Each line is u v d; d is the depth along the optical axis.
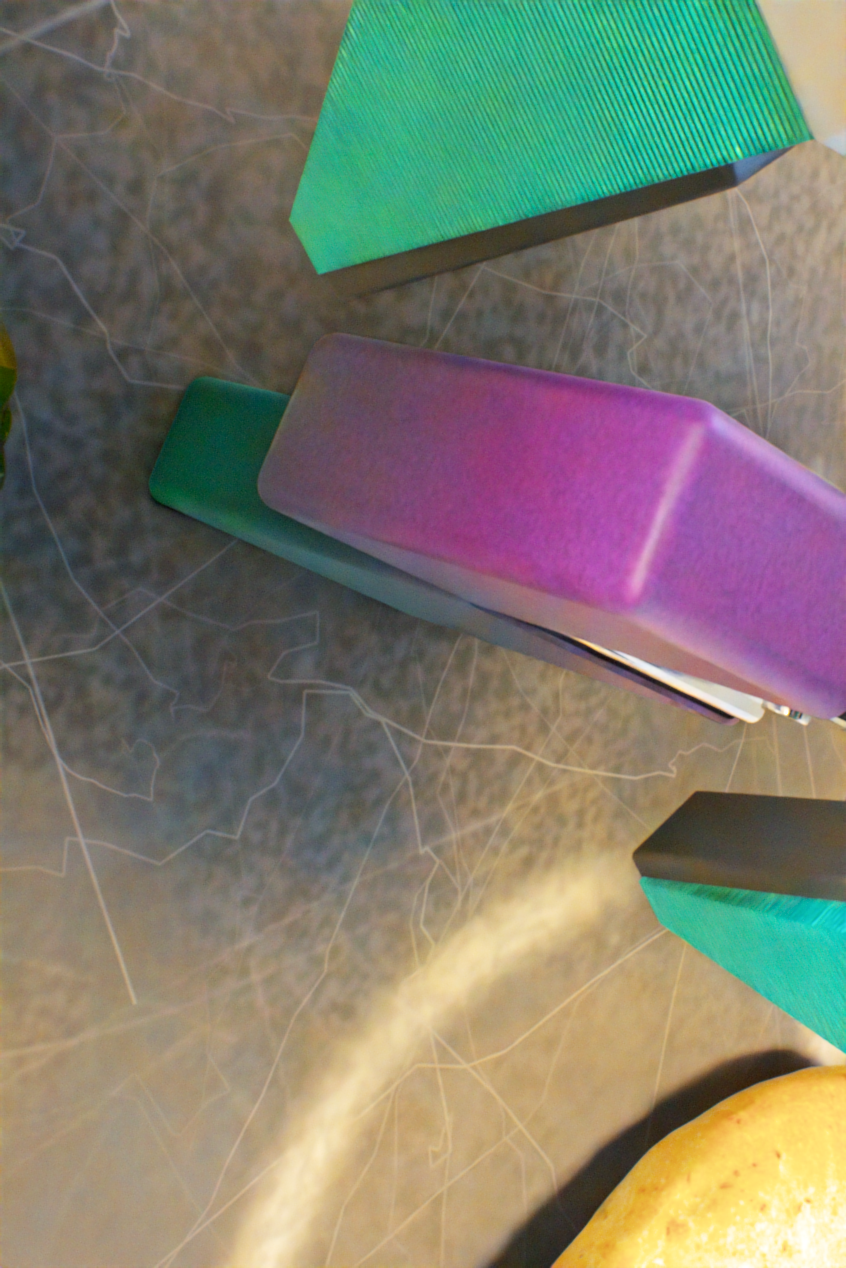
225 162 0.135
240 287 0.138
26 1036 0.140
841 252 0.184
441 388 0.090
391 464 0.090
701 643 0.082
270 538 0.126
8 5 0.122
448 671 0.161
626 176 0.079
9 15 0.122
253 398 0.131
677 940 0.190
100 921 0.142
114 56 0.128
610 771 0.177
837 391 0.188
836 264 0.184
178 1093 0.151
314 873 0.155
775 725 0.193
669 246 0.168
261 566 0.145
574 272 0.161
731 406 0.178
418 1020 0.167
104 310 0.131
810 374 0.185
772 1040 0.205
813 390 0.186
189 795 0.145
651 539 0.078
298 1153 0.161
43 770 0.136
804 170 0.178
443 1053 0.170
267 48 0.136
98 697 0.138
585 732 0.174
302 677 0.150
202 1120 0.153
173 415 0.137
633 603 0.078
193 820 0.146
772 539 0.083
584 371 0.164
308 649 0.150
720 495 0.080
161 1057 0.149
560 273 0.159
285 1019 0.157
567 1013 0.181
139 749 0.141
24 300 0.127
